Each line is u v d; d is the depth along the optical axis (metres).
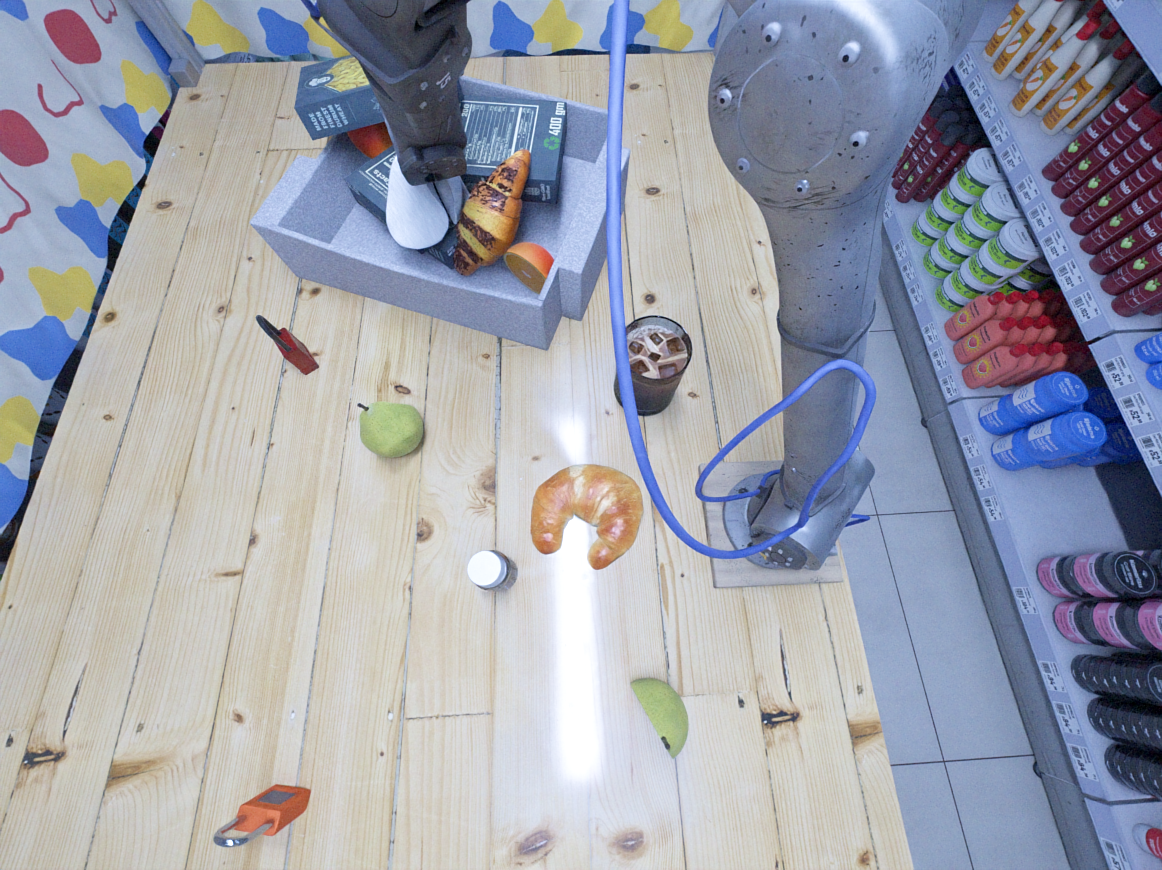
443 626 0.497
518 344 0.614
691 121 0.757
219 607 0.502
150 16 0.711
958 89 1.310
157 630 0.494
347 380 0.595
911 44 0.126
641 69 0.798
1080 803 1.011
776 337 0.621
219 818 0.439
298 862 0.429
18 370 0.553
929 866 1.049
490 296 0.525
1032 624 1.069
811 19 0.129
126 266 0.652
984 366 1.183
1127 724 0.912
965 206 1.254
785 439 0.342
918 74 0.131
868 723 0.470
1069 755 0.997
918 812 1.083
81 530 0.529
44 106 0.584
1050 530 1.117
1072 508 1.136
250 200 0.694
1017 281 1.219
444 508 0.540
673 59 0.808
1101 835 0.945
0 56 0.538
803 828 0.440
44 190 0.589
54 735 0.461
